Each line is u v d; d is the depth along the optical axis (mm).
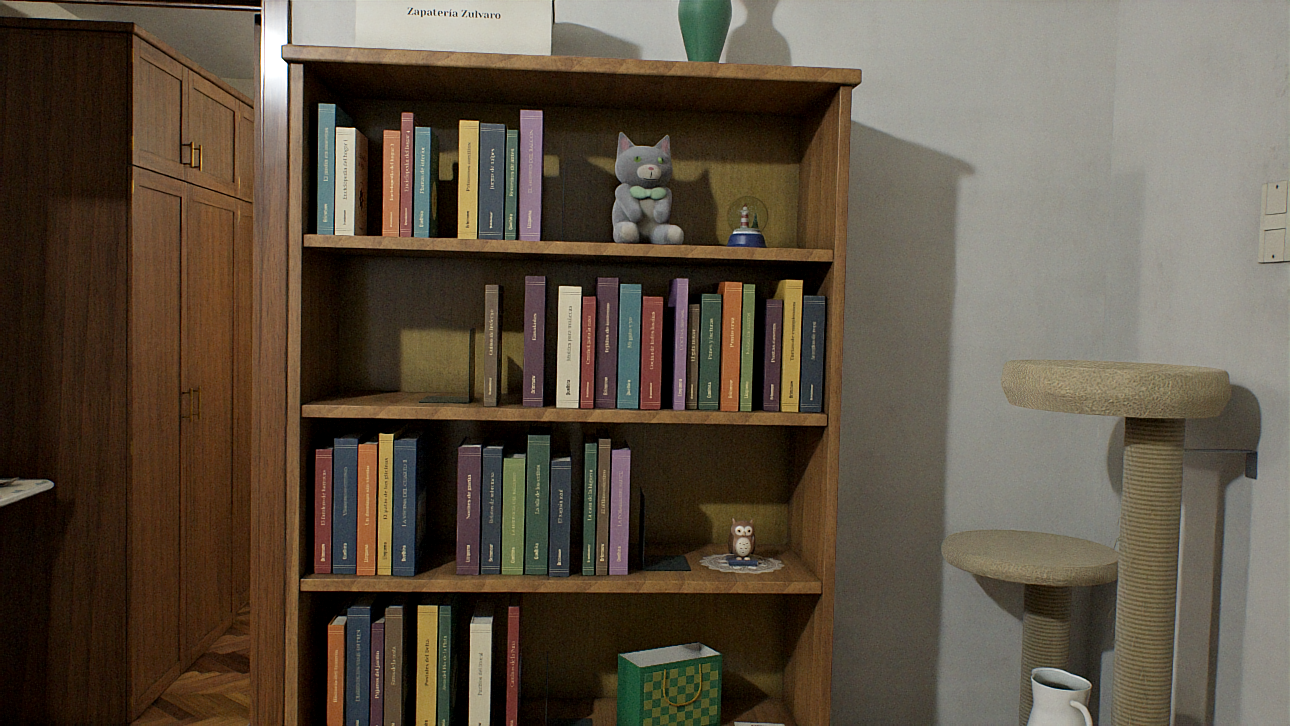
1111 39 2100
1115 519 2068
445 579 1747
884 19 2065
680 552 1981
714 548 2020
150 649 3829
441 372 2010
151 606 3830
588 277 2021
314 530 1824
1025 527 2139
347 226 1726
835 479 1778
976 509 2130
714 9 1826
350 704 1773
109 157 3555
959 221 2097
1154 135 1960
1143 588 1623
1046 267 2114
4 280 3551
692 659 1889
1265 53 1653
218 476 4550
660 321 1770
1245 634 1670
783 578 1809
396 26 1744
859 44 2064
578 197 2012
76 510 3607
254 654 2168
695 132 2022
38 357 3572
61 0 2004
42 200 3547
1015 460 2130
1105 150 2111
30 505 3595
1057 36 2092
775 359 1800
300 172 1688
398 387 2006
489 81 1787
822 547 1796
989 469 2127
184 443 4110
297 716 1733
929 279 2098
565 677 2058
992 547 1942
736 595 2074
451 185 1993
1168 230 1908
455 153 1991
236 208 4696
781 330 1799
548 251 1729
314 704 1853
